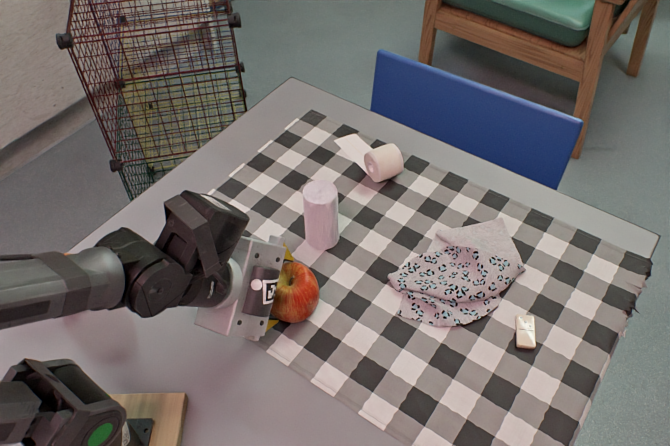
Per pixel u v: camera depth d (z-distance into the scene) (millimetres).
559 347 768
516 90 2336
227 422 702
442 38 2583
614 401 1484
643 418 1455
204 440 688
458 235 878
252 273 669
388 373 744
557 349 767
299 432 694
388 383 735
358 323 791
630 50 2524
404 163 998
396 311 804
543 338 777
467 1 1996
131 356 759
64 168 2035
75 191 1963
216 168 990
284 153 1014
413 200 941
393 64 1104
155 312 544
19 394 496
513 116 1028
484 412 710
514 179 975
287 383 735
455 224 908
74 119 2137
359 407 714
